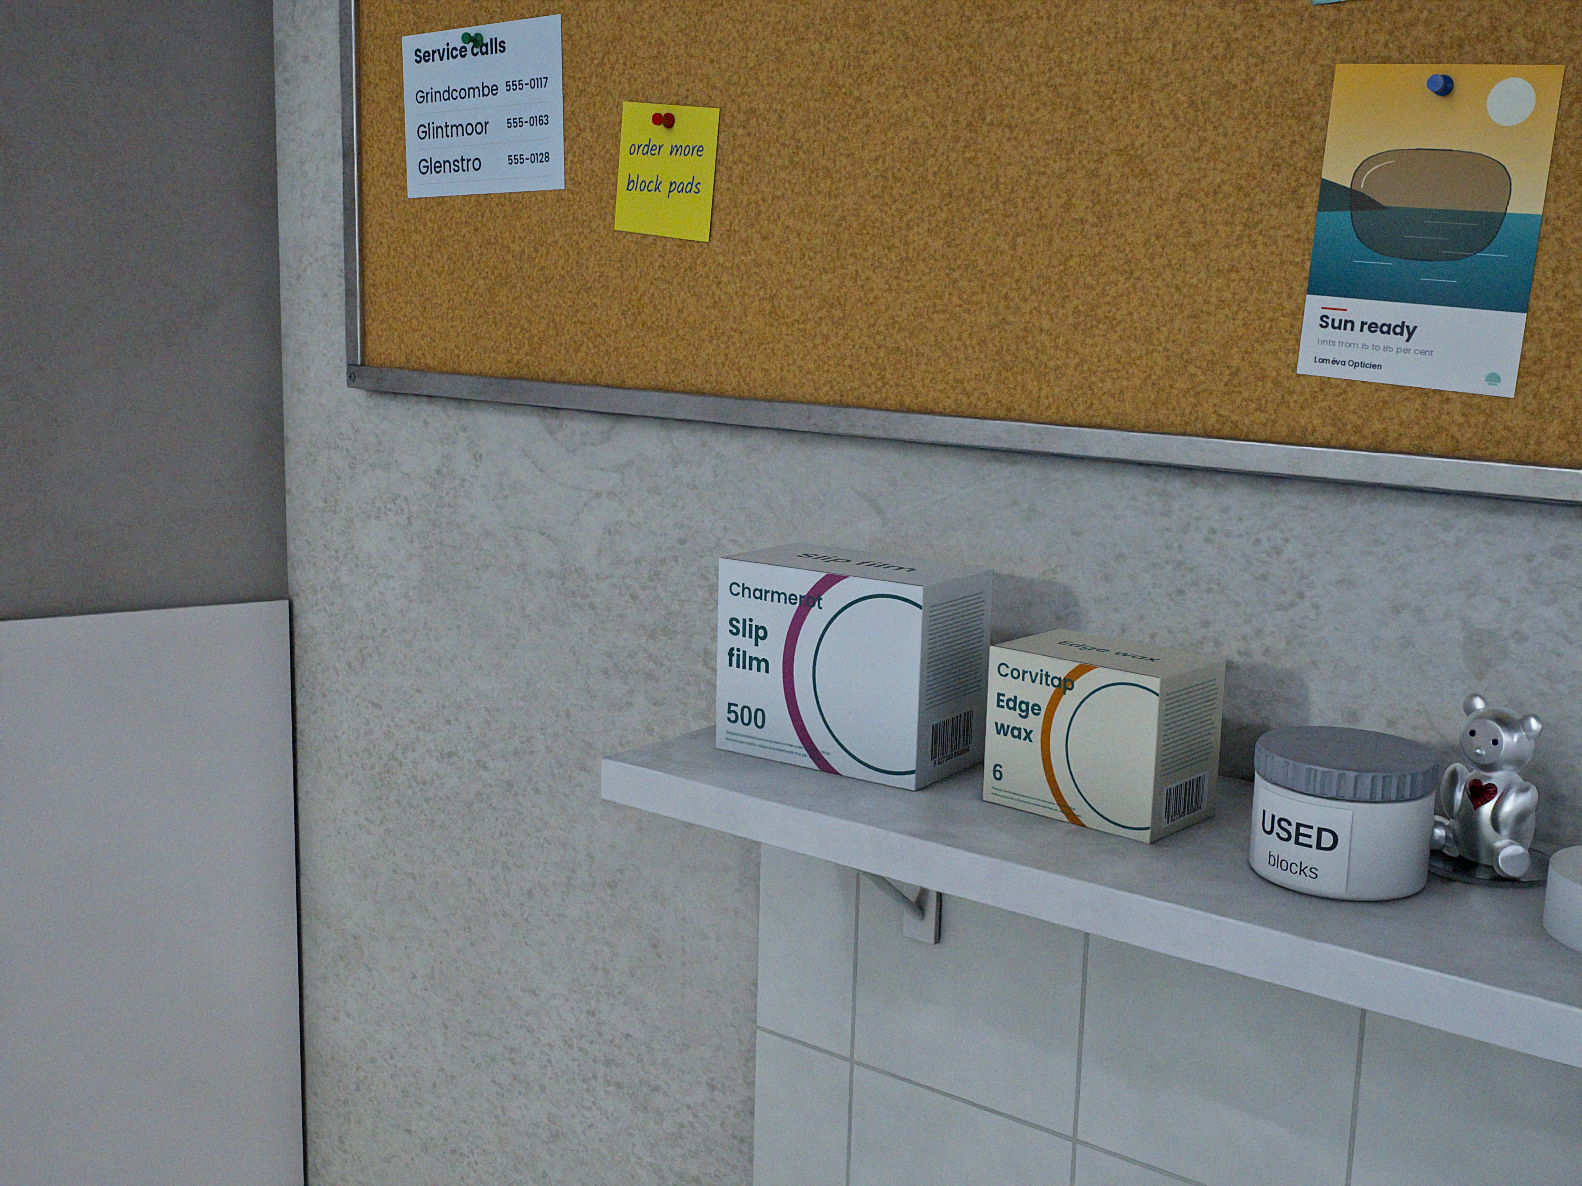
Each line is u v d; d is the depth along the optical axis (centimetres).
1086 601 92.1
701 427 106.7
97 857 129.0
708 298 103.4
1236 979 88.7
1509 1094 81.0
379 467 125.5
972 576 86.0
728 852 109.7
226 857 134.1
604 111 106.5
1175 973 90.7
